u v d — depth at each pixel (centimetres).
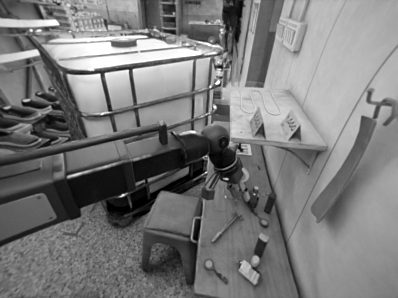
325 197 49.6
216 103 298.2
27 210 31.3
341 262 47.1
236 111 70.4
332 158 52.1
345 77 50.7
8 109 218.4
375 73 42.5
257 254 70.0
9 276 139.2
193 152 43.3
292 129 55.7
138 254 145.4
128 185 38.7
